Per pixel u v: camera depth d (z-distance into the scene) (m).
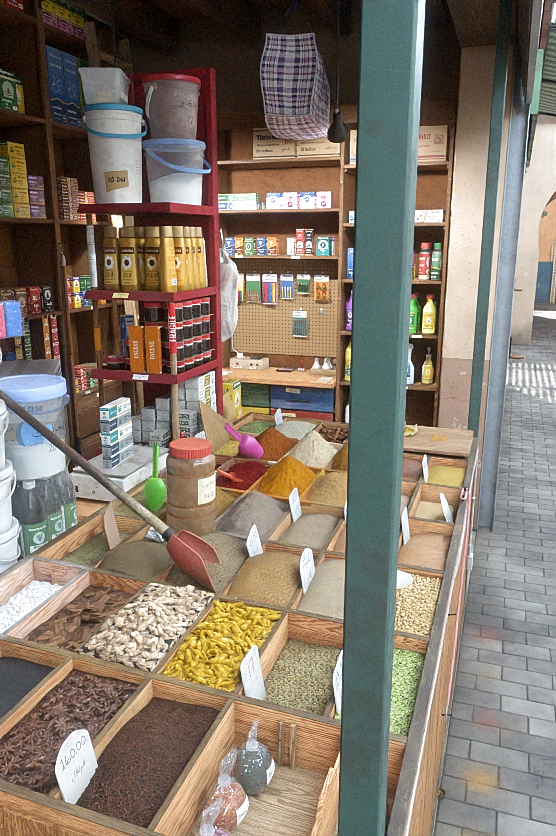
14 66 3.681
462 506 2.305
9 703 1.314
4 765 1.177
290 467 2.466
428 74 4.127
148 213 2.709
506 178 3.744
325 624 1.609
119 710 1.285
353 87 4.284
